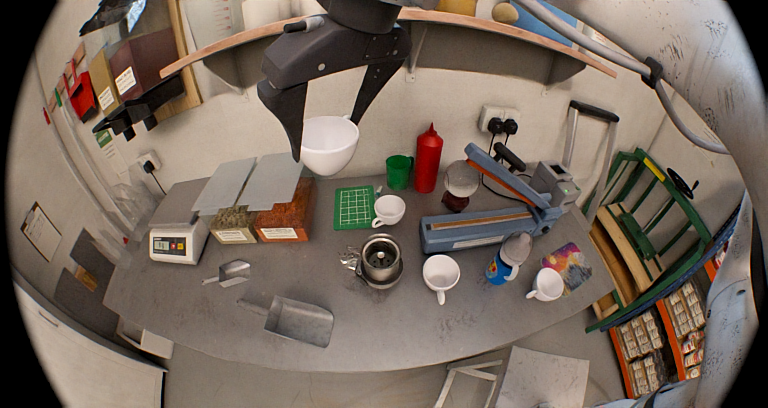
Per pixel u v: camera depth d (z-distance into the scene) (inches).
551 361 15.31
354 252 20.69
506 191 28.95
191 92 17.58
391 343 15.71
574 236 22.79
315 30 4.47
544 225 21.18
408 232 24.04
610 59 2.15
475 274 20.20
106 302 10.66
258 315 16.48
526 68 21.78
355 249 22.41
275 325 15.74
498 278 17.93
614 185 39.40
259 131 24.50
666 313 17.16
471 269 20.62
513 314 16.84
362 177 30.74
